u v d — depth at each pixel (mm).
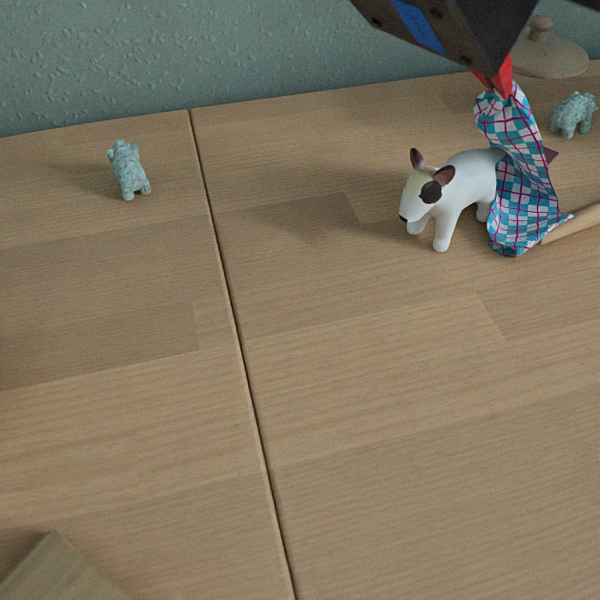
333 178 485
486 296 388
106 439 314
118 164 447
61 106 561
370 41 599
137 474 300
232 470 301
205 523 282
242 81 594
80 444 312
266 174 490
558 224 409
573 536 273
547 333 364
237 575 264
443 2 194
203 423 321
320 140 527
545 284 395
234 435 315
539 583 258
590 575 259
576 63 452
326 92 591
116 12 514
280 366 348
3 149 522
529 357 351
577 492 290
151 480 297
